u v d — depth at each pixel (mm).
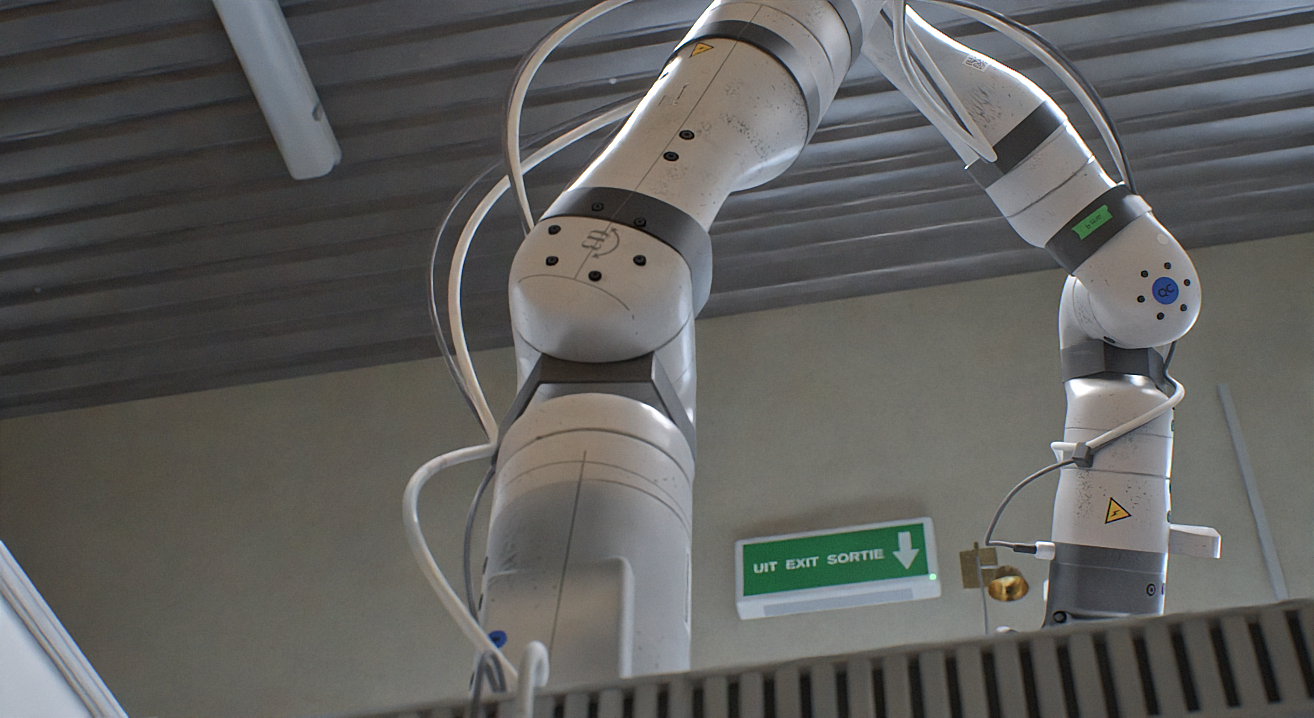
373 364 3678
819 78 1051
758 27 1037
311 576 3305
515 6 3103
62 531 3528
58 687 1910
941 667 628
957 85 1214
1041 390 3255
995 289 3464
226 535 3426
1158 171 3307
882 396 3326
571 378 885
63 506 3579
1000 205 1234
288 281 3531
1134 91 3194
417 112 3273
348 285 3546
